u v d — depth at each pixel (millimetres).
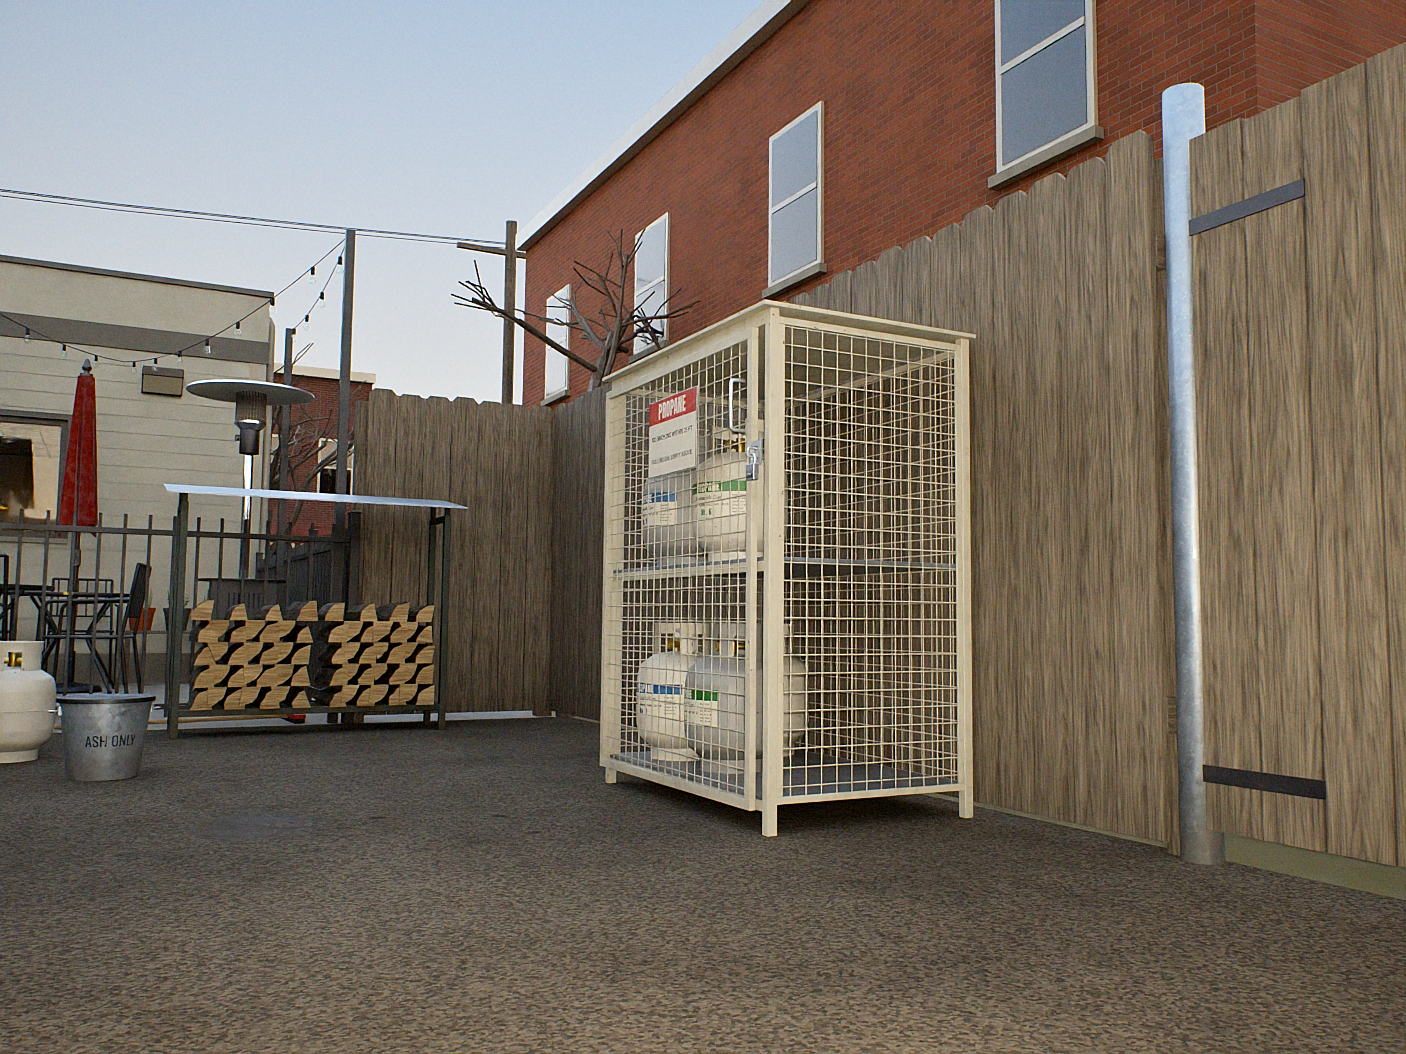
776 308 3074
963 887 2403
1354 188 2376
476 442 6462
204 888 2327
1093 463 2976
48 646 8164
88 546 9455
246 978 1749
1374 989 1751
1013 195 3297
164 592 9703
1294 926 2116
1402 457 2261
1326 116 2440
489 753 4732
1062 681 3037
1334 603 2372
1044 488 3130
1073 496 3033
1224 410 2631
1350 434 2359
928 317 3619
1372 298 2331
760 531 3448
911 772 3500
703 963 1849
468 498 6418
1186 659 2715
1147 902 2289
